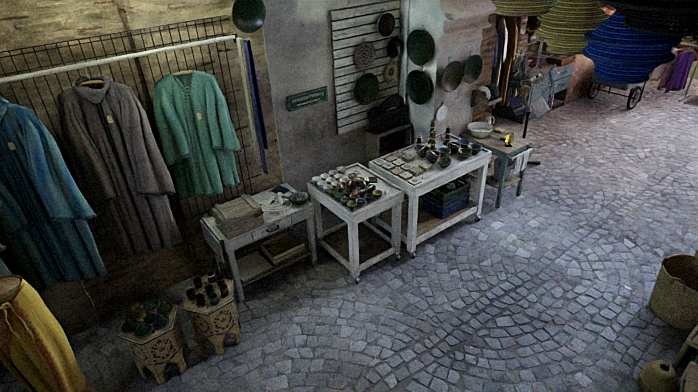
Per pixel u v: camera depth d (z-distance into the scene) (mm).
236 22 3385
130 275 3875
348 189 3904
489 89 4837
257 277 3965
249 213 3600
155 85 3171
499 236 4611
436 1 4151
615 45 1934
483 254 4377
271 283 4151
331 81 4423
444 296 3917
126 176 3203
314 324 3705
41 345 2656
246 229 3649
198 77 3245
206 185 3640
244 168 4048
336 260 4395
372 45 4443
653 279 3978
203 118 3383
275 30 3841
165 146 3357
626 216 4815
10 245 3126
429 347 3458
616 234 4552
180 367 3311
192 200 3861
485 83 5051
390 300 3903
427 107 4750
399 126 4967
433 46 4381
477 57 4680
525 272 4138
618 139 6416
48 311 2730
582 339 3459
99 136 3010
